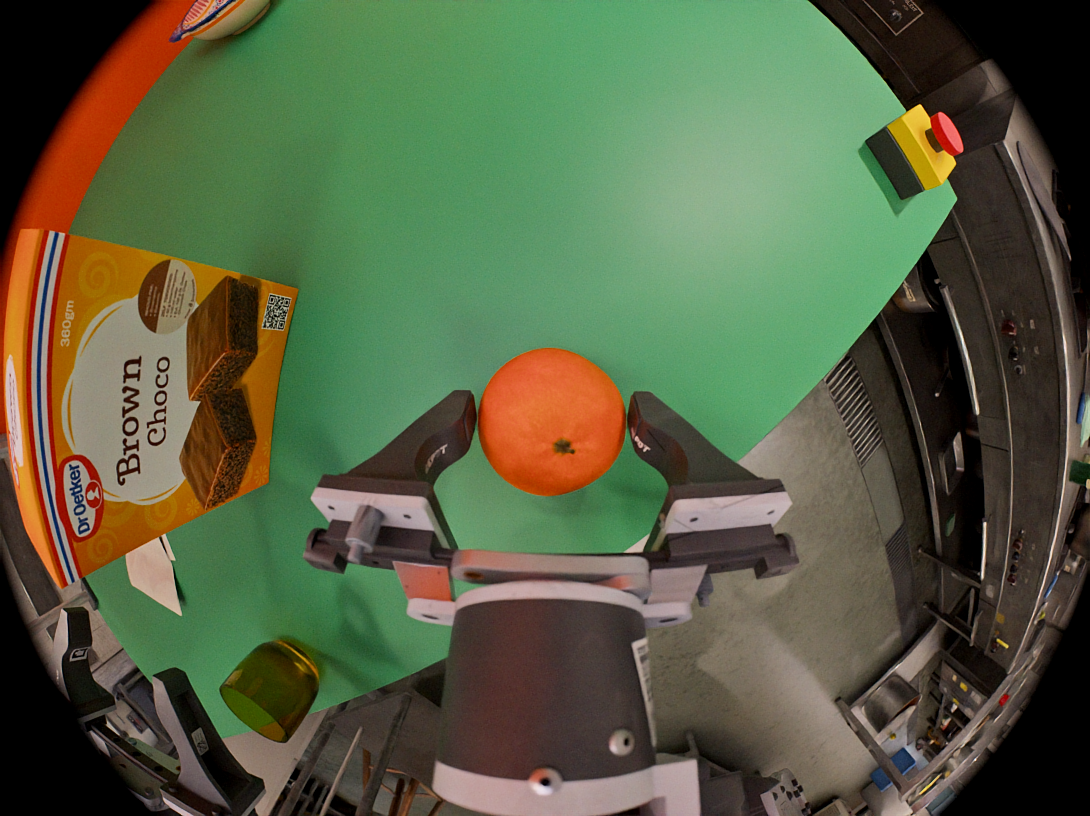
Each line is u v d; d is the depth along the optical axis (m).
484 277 0.204
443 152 0.193
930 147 0.134
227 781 0.062
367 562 0.107
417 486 0.104
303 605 0.235
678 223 0.200
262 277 0.201
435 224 0.200
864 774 1.634
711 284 0.205
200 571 0.234
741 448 0.219
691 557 0.101
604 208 0.199
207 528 0.227
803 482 1.066
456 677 0.066
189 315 0.117
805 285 0.205
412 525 0.105
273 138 0.185
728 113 0.188
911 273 0.679
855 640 1.198
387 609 0.234
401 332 0.208
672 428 0.140
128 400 0.089
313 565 0.104
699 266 0.204
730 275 0.205
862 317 0.207
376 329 0.208
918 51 0.218
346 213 0.197
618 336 0.210
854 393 1.028
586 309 0.207
